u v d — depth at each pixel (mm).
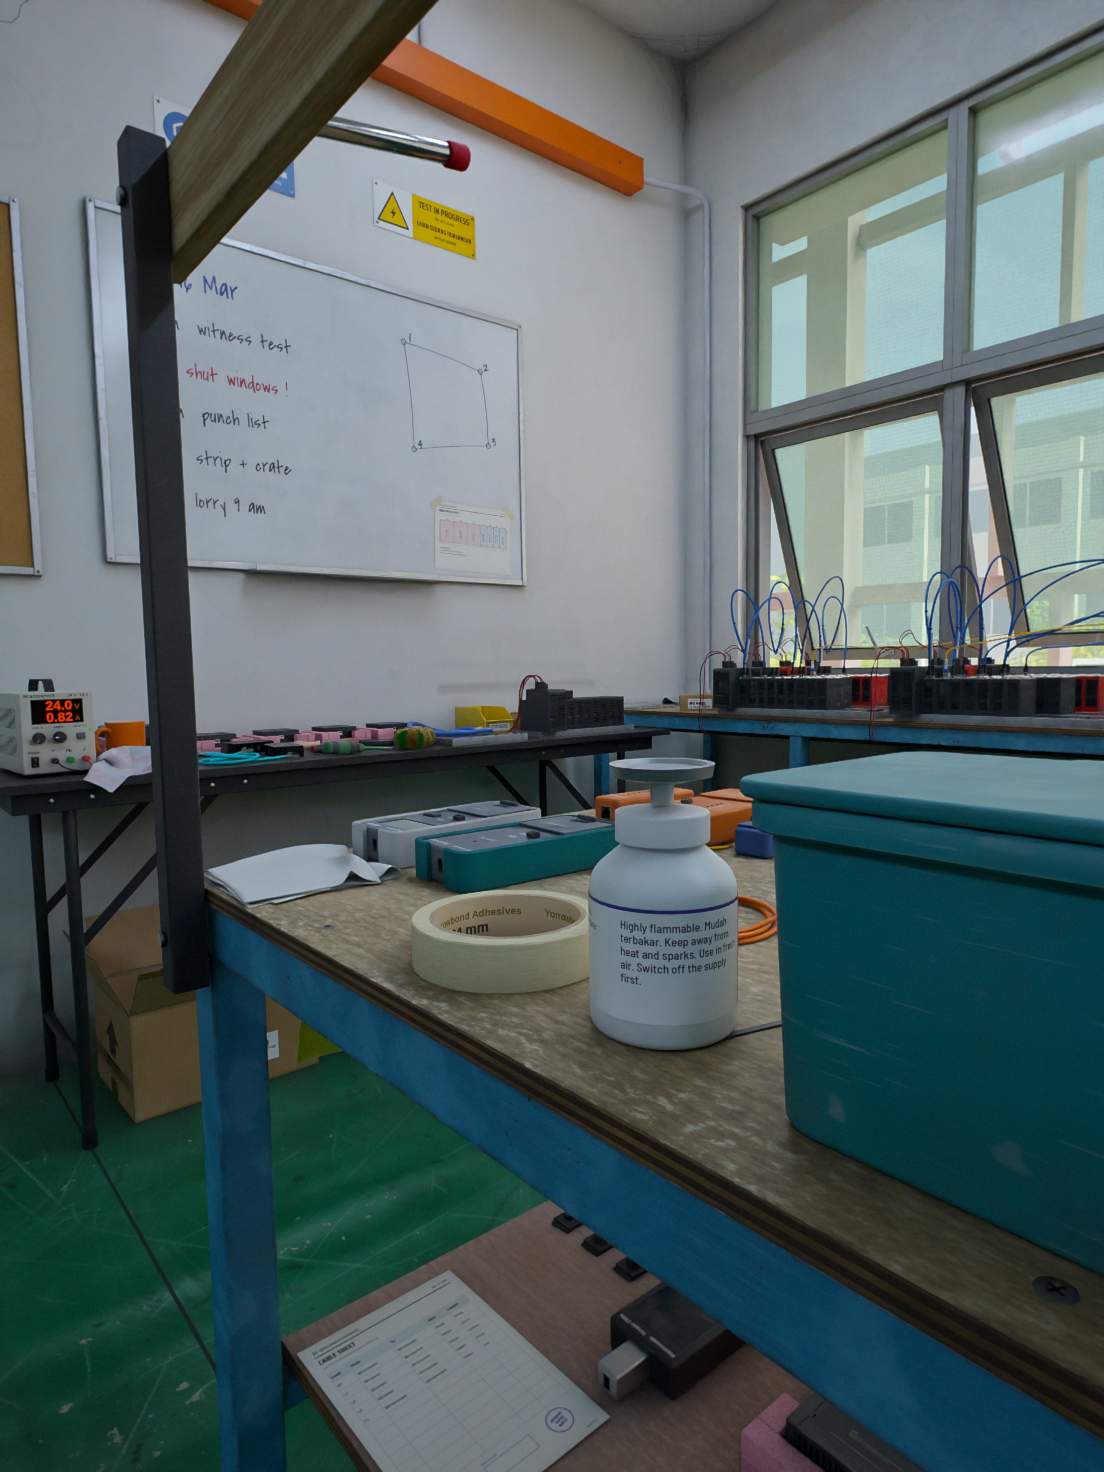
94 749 1754
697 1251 277
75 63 2037
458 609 2799
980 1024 231
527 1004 397
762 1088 315
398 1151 1723
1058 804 220
